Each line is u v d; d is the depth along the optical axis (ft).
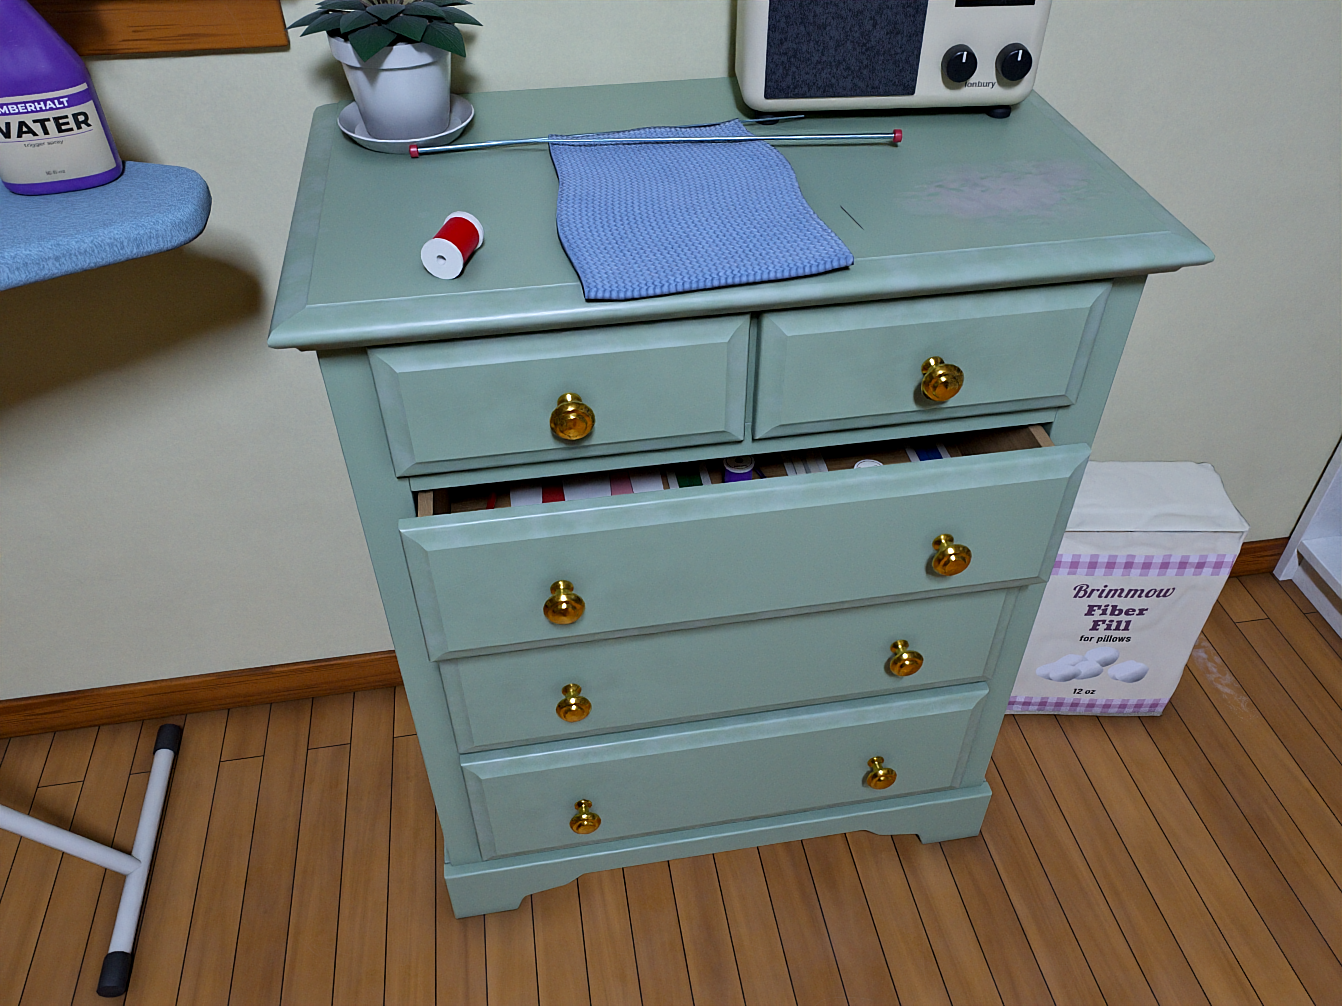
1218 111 3.871
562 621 2.841
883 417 2.891
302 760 4.770
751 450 2.956
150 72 3.187
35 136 2.553
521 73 3.366
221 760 4.771
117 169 2.701
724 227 2.601
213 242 3.554
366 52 2.713
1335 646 5.275
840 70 3.004
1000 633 3.604
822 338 2.670
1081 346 2.842
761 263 2.486
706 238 2.568
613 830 3.960
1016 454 2.928
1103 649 4.624
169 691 4.834
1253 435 5.001
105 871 4.375
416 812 4.574
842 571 3.051
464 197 2.794
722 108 3.239
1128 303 2.845
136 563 4.377
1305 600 5.504
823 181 2.867
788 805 4.052
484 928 4.191
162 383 3.862
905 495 2.895
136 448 4.021
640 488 3.412
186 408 3.946
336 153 2.993
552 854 4.087
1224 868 4.390
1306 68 3.820
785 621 3.353
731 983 4.032
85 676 4.740
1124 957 4.112
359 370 2.581
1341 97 3.920
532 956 4.108
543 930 4.185
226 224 3.522
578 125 3.143
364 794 4.640
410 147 2.944
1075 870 4.379
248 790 4.656
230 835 4.494
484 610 2.908
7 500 4.076
